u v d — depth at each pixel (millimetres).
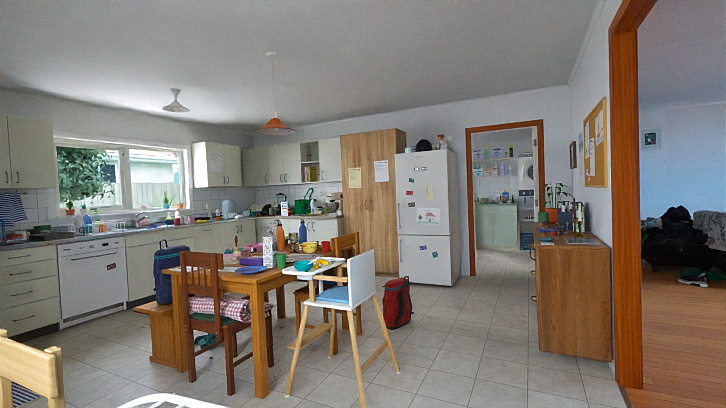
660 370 2142
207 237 4667
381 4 2095
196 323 2185
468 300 3615
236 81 3382
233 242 5069
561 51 2966
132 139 4359
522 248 6336
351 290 1901
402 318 2998
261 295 2028
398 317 2914
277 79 3374
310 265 2071
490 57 3035
